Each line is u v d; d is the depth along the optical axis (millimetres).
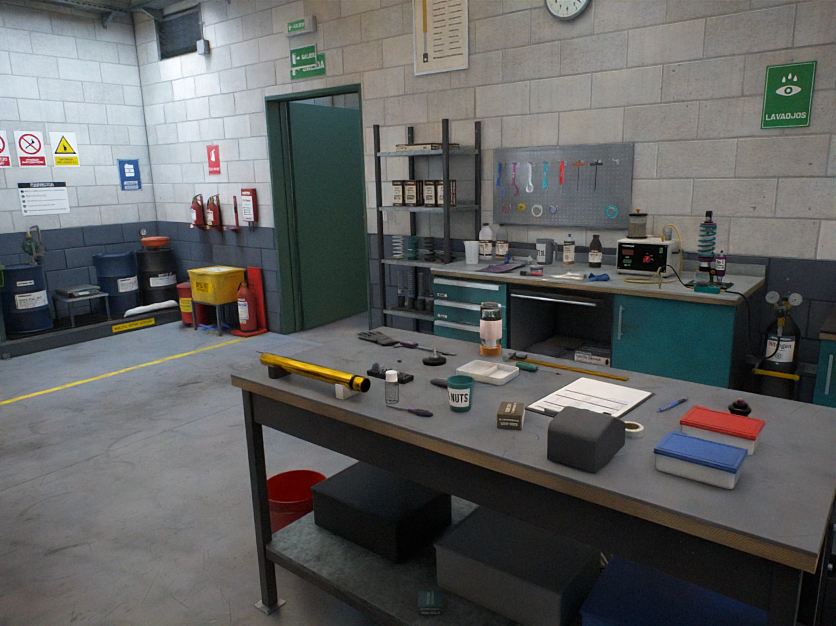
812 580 1640
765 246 3162
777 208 3096
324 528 2173
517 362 1946
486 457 1388
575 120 3651
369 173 4736
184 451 3395
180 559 2441
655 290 2918
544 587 1629
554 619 1630
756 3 2983
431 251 4165
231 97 5587
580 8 3471
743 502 1154
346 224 6250
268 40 5142
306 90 4986
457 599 1805
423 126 4338
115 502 2880
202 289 5823
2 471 3213
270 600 2146
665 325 2938
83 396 4287
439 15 4076
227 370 4779
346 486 2175
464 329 3643
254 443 2005
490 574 1730
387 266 4808
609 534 1263
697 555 1156
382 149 4609
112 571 2377
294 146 5541
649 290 2936
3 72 5507
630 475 1265
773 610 1081
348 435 1713
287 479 2610
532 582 1649
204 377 4627
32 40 5652
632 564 1714
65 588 2285
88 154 6154
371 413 1620
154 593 2246
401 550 1970
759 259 3190
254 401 1966
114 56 6231
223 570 2367
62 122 5935
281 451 3366
